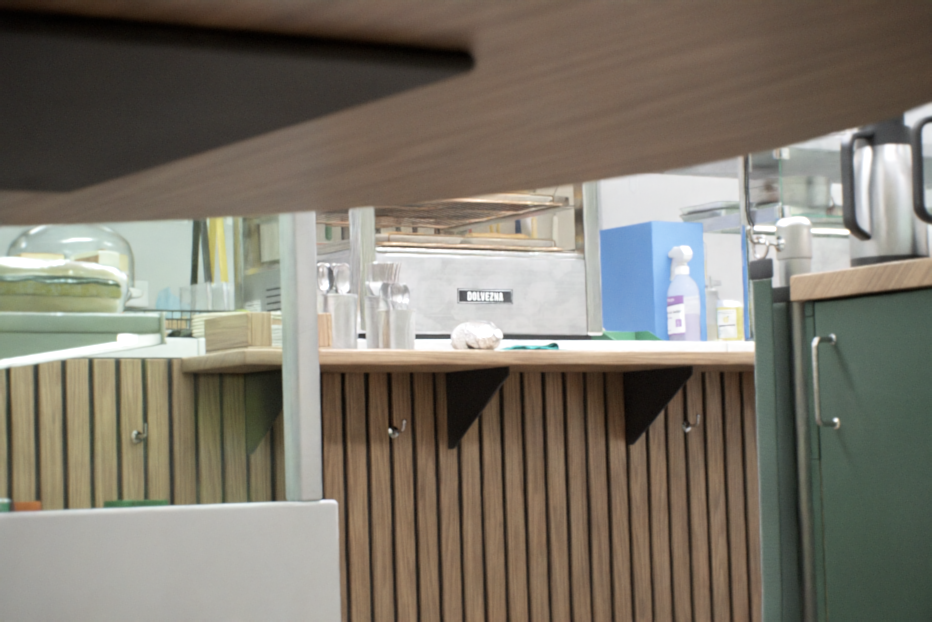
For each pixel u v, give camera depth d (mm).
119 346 2616
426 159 767
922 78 633
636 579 5149
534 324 5100
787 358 3514
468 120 684
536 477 5021
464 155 760
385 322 4581
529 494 5008
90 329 2477
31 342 2442
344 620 4728
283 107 612
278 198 863
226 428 4613
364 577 4763
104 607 2415
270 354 4363
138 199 853
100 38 513
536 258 5120
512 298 5072
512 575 4966
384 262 4765
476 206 5230
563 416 5088
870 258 3373
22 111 606
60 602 2389
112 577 2423
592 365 4795
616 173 819
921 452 3267
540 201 5236
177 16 517
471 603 4903
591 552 5096
